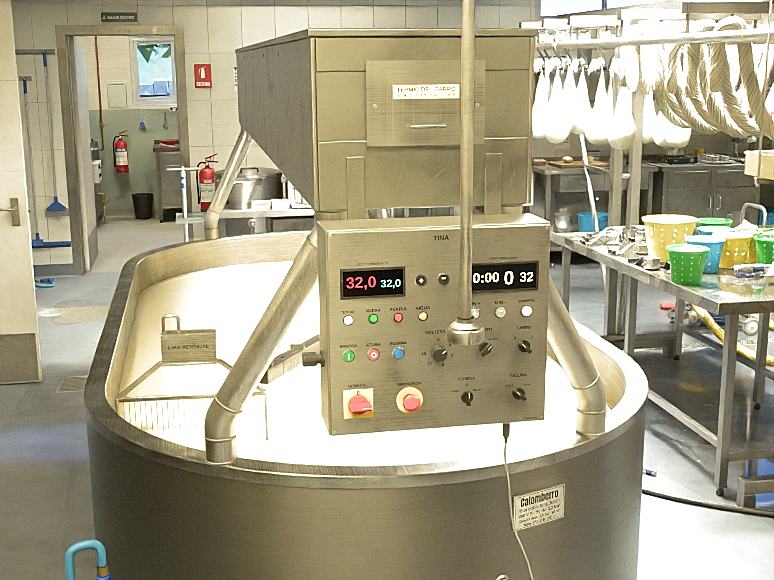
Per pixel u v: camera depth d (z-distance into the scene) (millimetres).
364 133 2267
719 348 5812
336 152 2264
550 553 2612
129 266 4915
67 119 8708
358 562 2461
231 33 8810
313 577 2478
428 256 2190
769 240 4856
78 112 8869
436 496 2443
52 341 6904
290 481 2428
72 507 4317
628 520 2896
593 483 2678
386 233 2162
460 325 2021
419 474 2419
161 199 11944
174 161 11879
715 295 4400
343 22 8964
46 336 7032
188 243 5529
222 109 8932
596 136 5916
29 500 4390
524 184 2361
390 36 2229
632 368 3230
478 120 2294
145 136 12341
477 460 2496
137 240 10818
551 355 3928
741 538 3992
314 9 8895
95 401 2954
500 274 2224
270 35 8873
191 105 8876
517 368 2284
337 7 8927
